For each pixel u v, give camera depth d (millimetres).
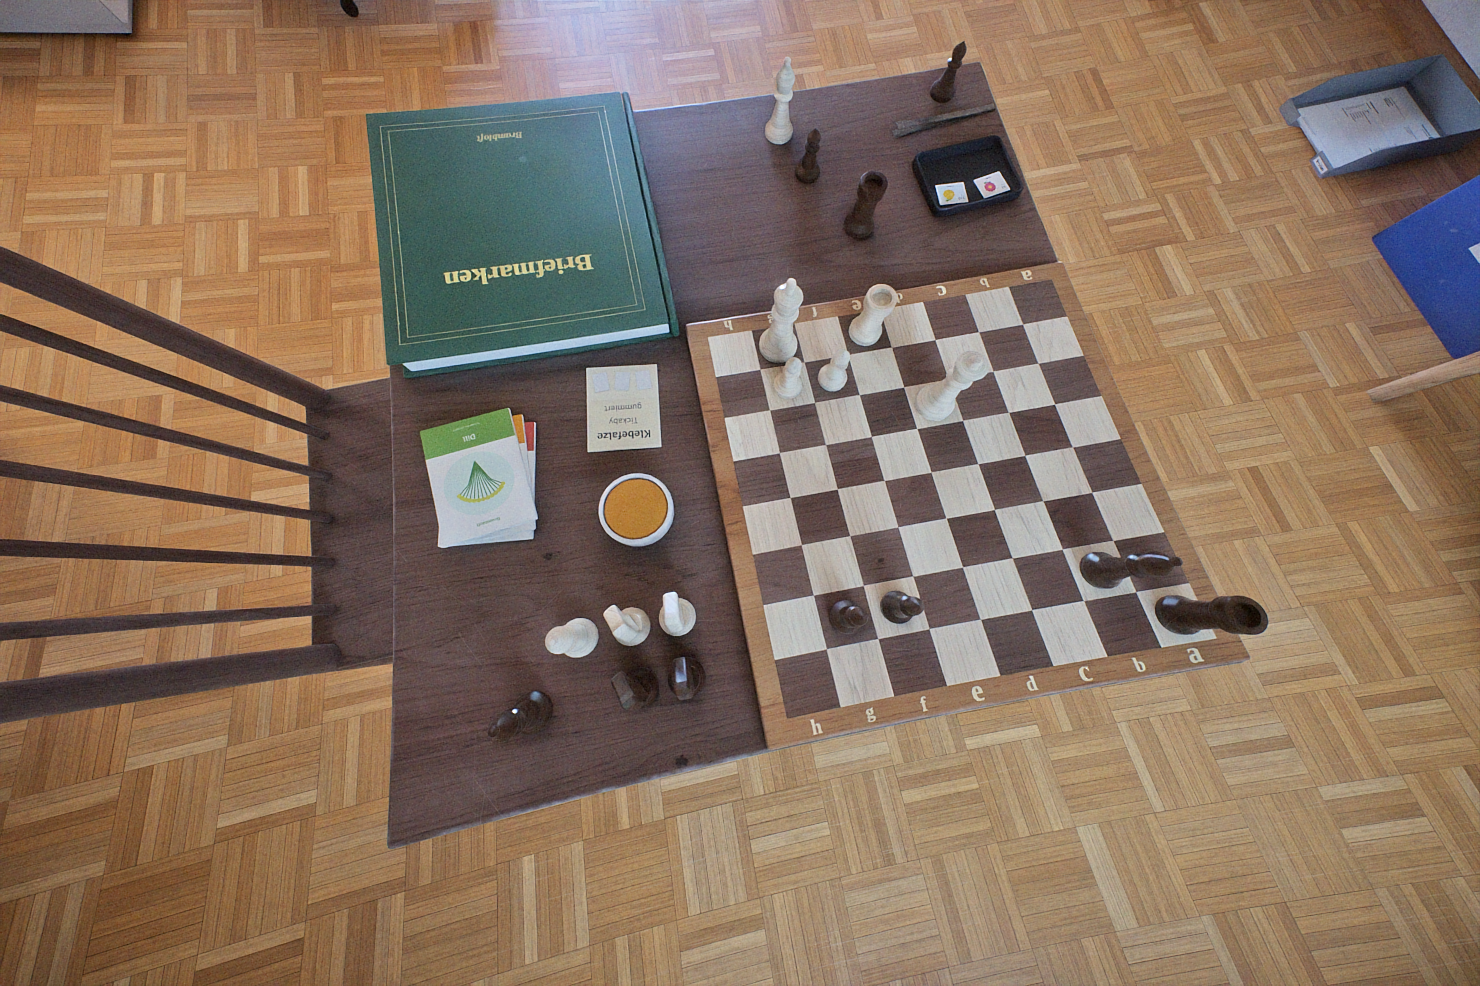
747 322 495
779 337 455
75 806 994
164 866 970
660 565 440
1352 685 1110
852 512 444
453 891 963
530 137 531
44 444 1174
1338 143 1493
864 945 957
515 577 434
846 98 594
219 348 606
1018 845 1007
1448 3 1546
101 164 1374
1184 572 438
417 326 468
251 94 1454
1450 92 1494
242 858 974
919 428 468
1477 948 999
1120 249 1402
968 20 1618
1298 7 1639
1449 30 1548
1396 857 1030
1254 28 1617
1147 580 435
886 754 1041
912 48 1585
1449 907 1013
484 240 495
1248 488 1222
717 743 403
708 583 437
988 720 1066
